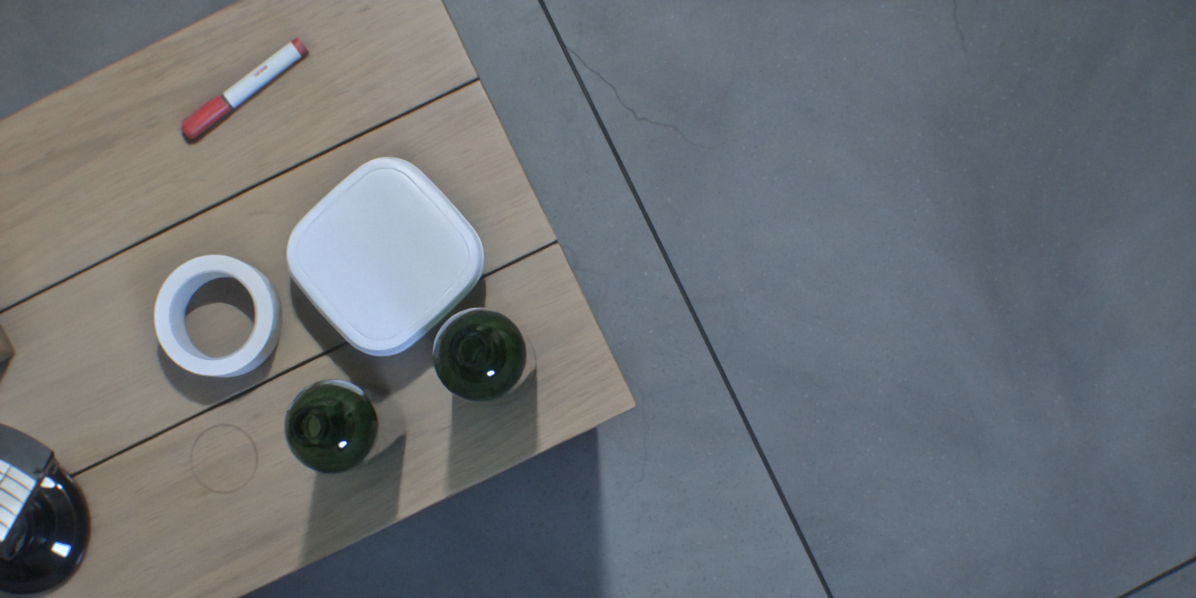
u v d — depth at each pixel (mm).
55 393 1495
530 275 1503
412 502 1489
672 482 2348
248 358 1449
